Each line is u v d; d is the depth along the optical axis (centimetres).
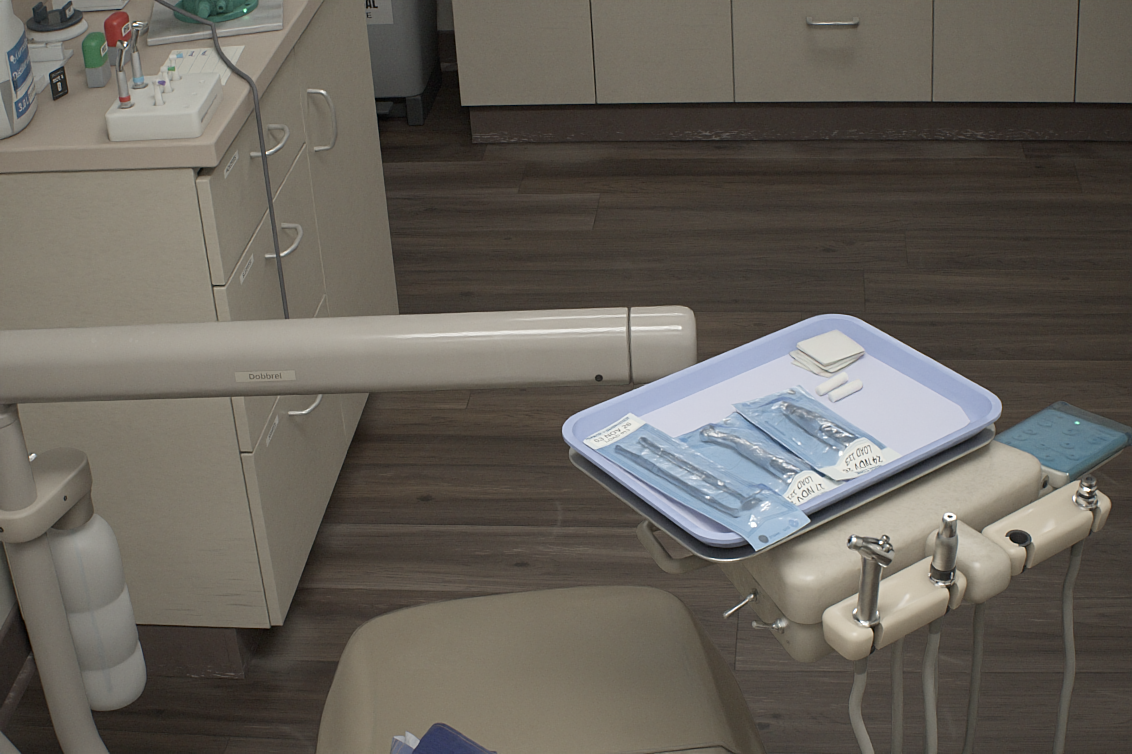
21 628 291.0
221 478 269.2
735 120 442.7
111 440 268.2
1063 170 421.3
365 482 332.3
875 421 176.8
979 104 433.2
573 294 385.7
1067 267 382.2
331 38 308.3
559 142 450.5
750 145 442.2
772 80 431.4
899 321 367.8
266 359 190.4
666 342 187.1
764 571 167.0
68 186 248.6
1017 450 175.6
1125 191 410.5
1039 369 349.2
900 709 180.6
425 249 407.3
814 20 423.0
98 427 267.4
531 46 434.1
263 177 270.9
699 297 381.1
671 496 167.0
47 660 212.2
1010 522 168.8
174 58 251.1
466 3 430.7
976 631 183.1
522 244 406.2
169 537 275.6
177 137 244.2
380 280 345.2
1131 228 395.3
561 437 340.5
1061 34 417.1
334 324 190.8
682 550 309.1
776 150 439.0
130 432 267.1
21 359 192.2
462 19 432.8
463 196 428.6
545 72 436.9
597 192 425.7
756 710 274.4
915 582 162.6
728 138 445.2
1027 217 402.4
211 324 192.6
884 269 386.2
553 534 315.4
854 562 163.4
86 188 248.5
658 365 188.4
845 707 273.4
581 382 190.1
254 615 280.9
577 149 446.4
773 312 374.0
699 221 410.1
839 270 387.1
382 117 470.5
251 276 265.6
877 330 187.7
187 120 242.8
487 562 309.9
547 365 189.0
